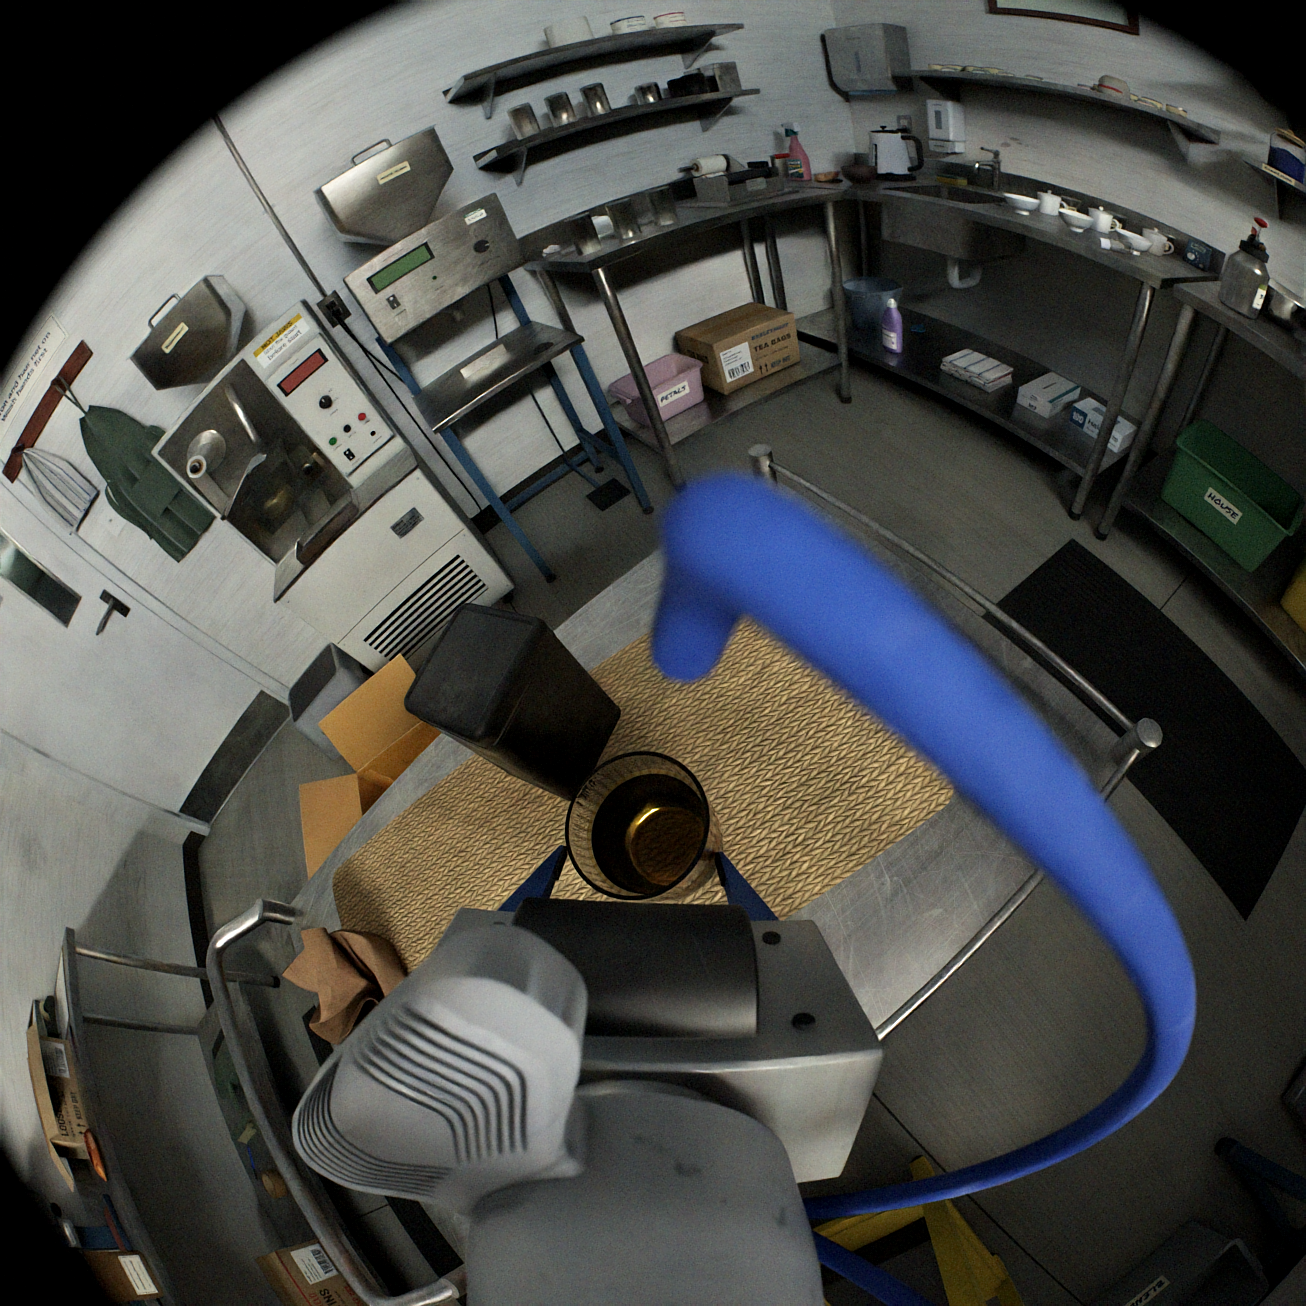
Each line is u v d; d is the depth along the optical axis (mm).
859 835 351
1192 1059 825
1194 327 812
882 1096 957
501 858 386
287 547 1024
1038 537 1381
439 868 393
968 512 1449
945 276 1435
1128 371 841
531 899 134
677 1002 118
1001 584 1339
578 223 762
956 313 1569
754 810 368
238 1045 282
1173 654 1176
